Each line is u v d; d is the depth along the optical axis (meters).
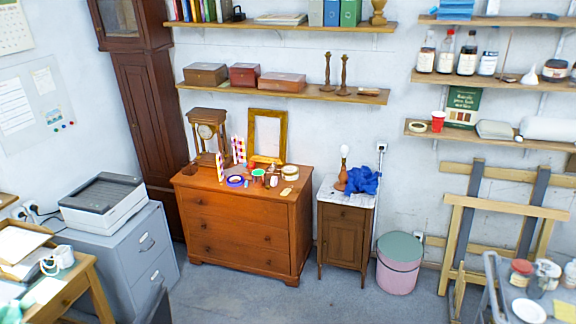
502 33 1.988
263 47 2.436
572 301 1.622
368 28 1.955
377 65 2.267
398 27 2.130
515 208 2.281
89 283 2.006
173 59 2.688
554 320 1.542
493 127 2.078
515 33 1.970
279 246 2.565
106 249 2.144
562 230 2.401
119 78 2.603
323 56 2.343
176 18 2.324
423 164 2.480
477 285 2.701
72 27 2.385
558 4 1.856
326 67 2.255
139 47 2.396
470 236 2.628
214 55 2.572
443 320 2.456
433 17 1.946
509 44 1.813
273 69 2.487
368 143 2.530
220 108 2.764
